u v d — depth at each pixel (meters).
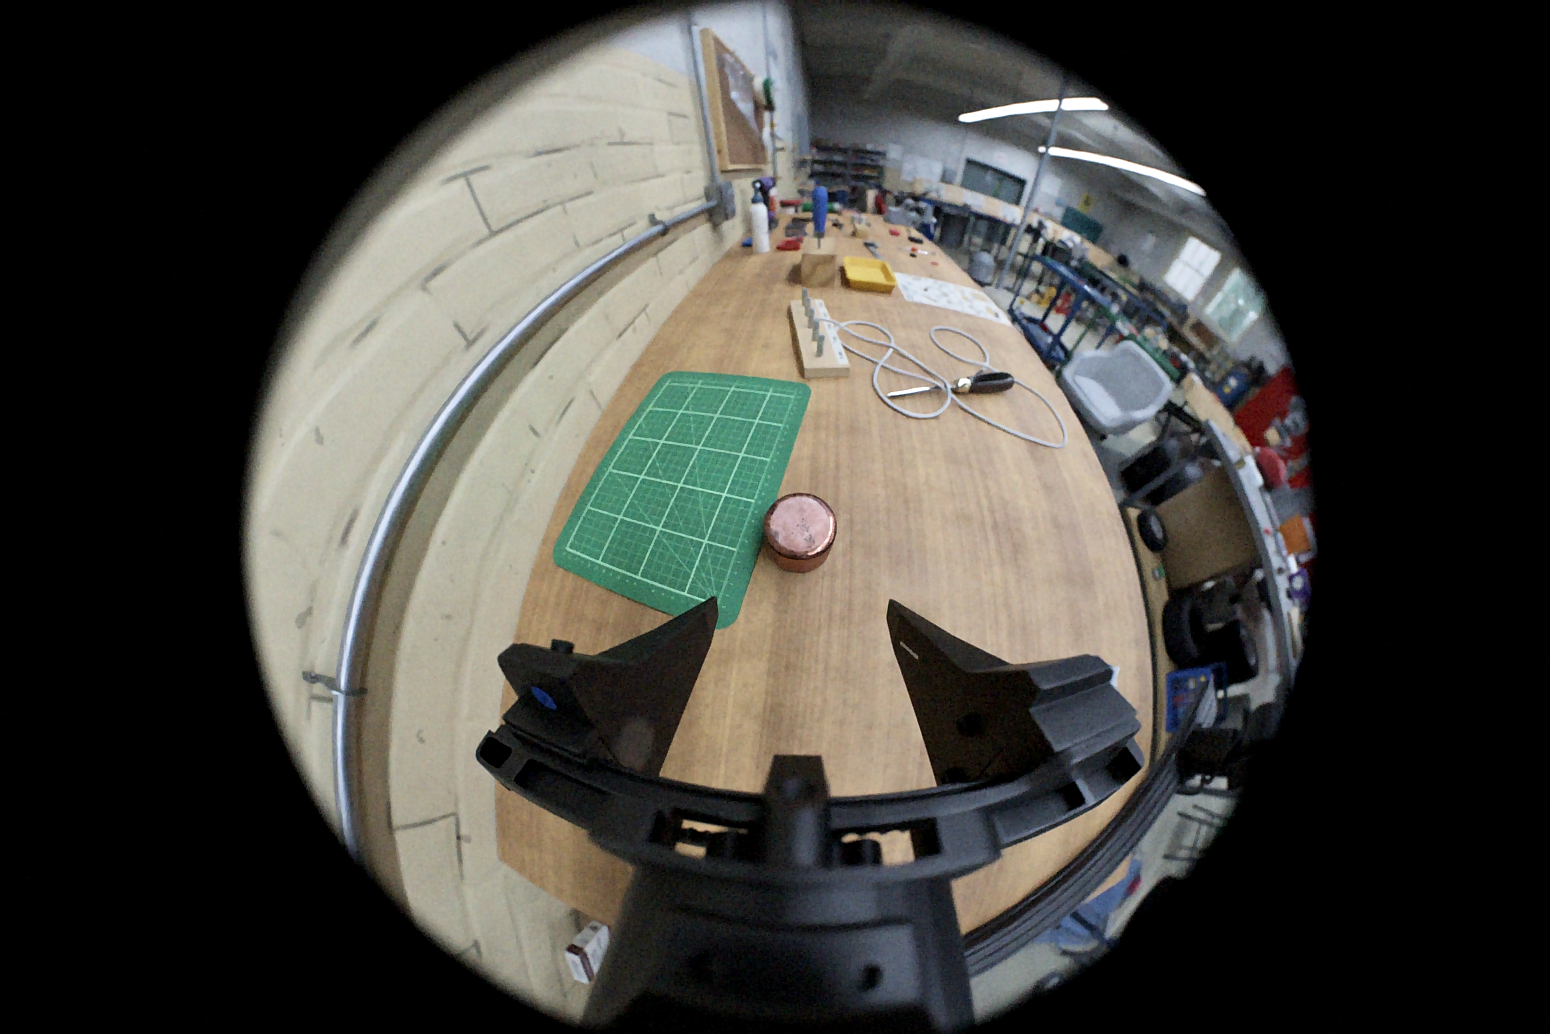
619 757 0.055
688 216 0.368
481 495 0.181
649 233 0.290
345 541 0.062
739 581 0.229
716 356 0.368
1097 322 2.272
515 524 0.224
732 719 0.187
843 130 2.973
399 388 0.088
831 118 2.724
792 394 0.319
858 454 0.281
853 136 3.079
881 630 0.209
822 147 3.447
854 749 0.173
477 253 0.104
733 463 0.280
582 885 0.109
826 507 0.214
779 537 0.205
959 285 0.511
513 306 0.164
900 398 0.315
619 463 0.290
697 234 0.465
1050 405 0.311
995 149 2.315
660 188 0.289
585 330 0.270
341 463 0.056
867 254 0.595
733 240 0.682
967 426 0.295
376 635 0.079
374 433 0.077
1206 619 0.592
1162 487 1.051
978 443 0.284
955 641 0.077
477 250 0.103
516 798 0.142
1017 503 0.249
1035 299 2.481
